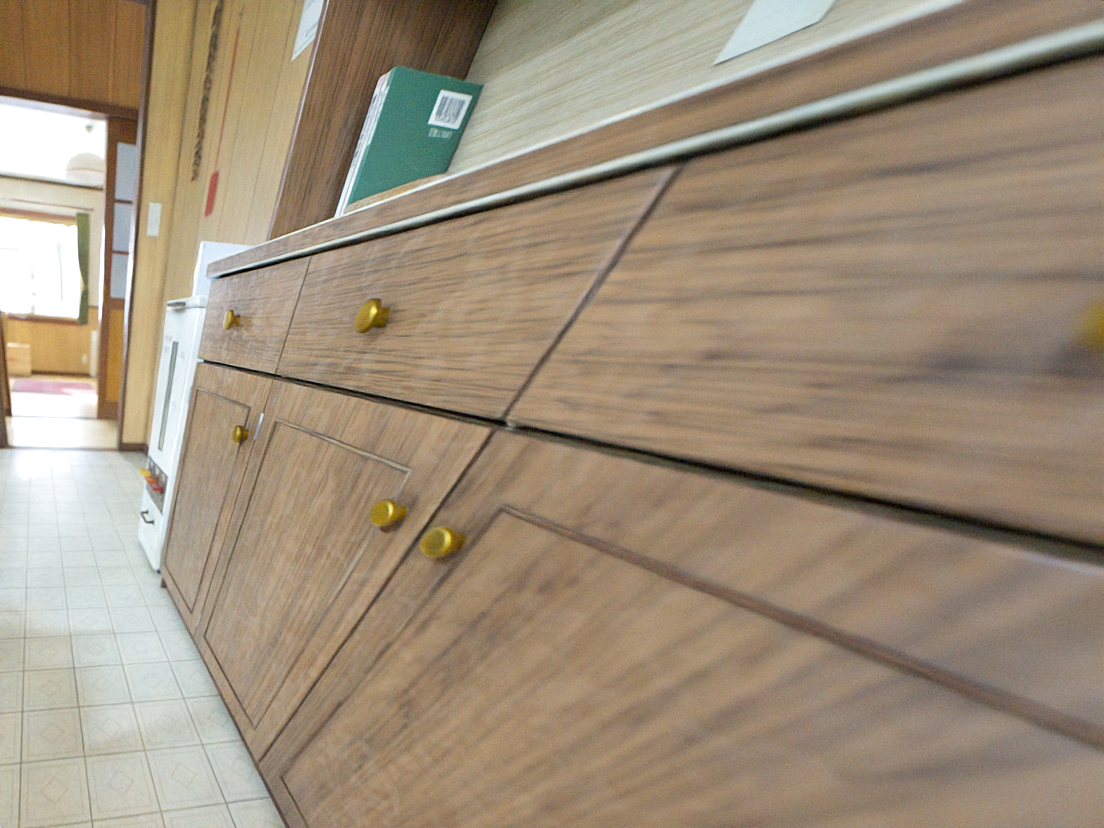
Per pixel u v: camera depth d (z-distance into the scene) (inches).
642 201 9.46
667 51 18.22
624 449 10.60
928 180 6.45
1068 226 5.60
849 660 7.33
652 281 9.38
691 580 8.99
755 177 7.98
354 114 26.92
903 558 6.81
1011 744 6.12
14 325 261.46
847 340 7.17
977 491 6.24
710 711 8.92
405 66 25.80
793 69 7.31
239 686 31.79
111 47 95.81
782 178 7.69
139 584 55.57
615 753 10.49
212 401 33.59
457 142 27.03
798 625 7.73
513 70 23.94
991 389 6.11
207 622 37.56
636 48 19.13
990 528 6.46
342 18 24.12
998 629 6.16
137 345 98.29
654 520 9.57
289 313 22.78
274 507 25.43
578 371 10.76
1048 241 5.71
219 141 60.64
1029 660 5.97
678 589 9.27
